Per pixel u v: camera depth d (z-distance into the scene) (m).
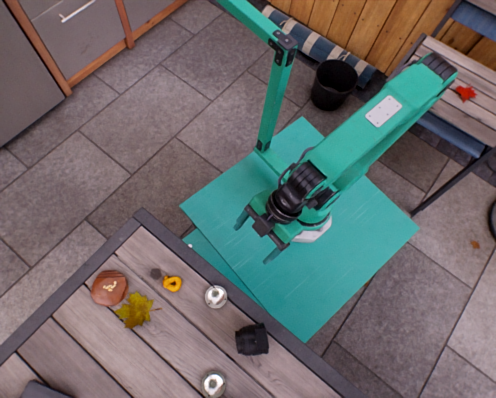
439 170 1.825
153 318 0.768
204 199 1.070
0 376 0.707
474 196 1.778
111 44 1.857
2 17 1.302
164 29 2.077
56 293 0.775
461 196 1.773
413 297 1.559
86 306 0.768
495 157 1.879
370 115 0.610
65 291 0.778
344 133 0.606
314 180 0.582
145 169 1.715
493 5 1.287
